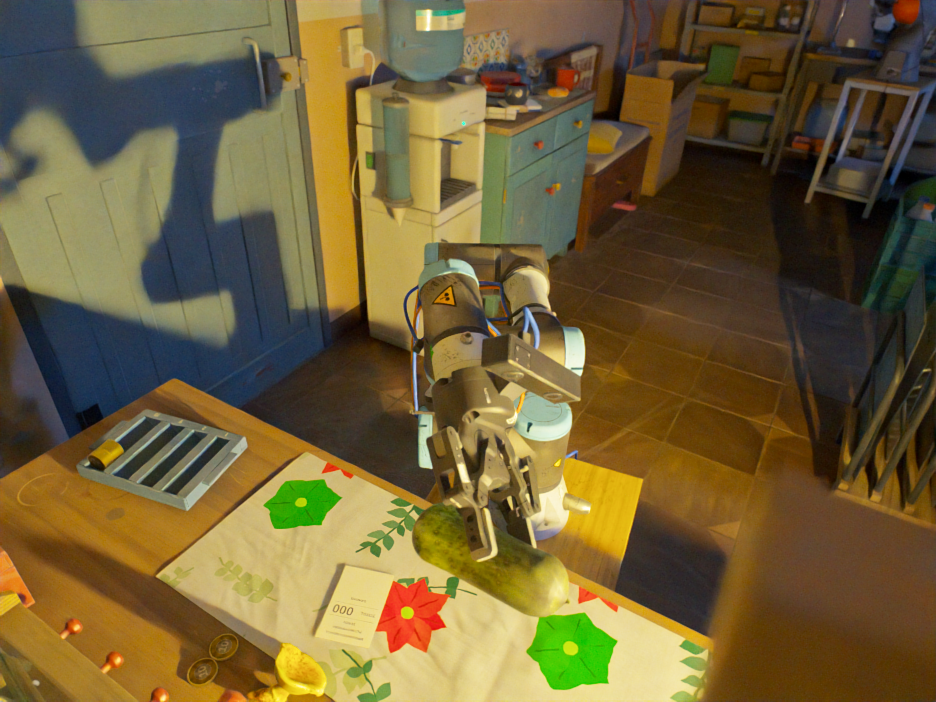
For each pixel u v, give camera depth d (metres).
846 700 0.065
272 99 1.869
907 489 1.735
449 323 0.609
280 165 1.992
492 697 0.587
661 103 3.735
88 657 0.608
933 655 0.070
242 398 2.157
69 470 0.813
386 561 0.711
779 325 2.729
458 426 0.551
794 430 2.142
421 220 2.110
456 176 2.290
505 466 0.570
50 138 1.378
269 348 2.212
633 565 1.660
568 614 0.662
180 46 1.570
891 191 4.286
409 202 2.033
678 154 4.279
